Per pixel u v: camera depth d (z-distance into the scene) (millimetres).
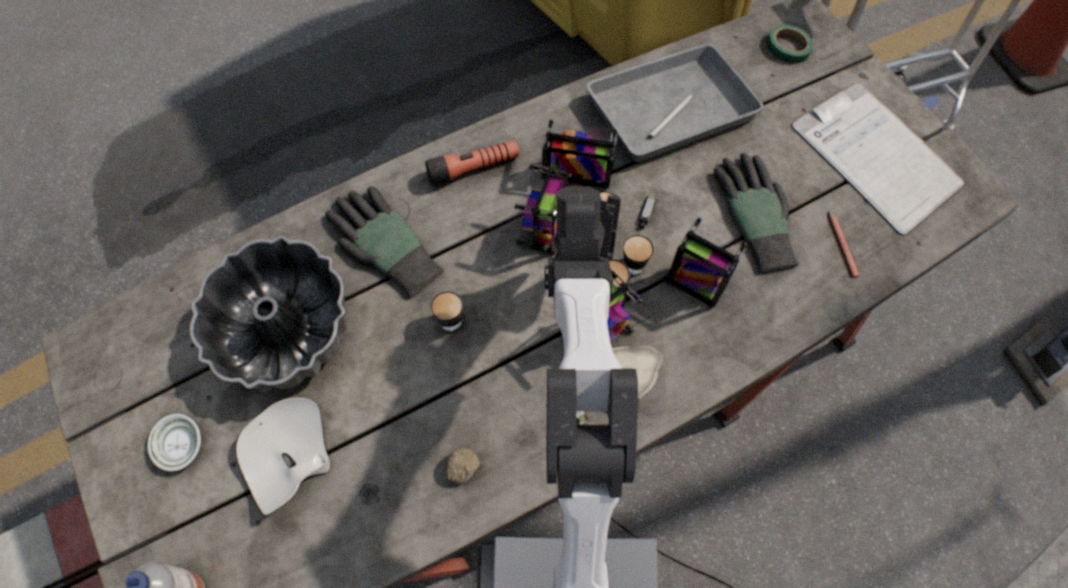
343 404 1140
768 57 1467
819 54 1475
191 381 1157
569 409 715
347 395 1147
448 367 1167
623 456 721
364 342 1187
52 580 1576
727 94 1413
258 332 1148
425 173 1334
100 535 1036
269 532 1048
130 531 1042
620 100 1404
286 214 1299
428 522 1058
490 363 1170
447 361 1172
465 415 1132
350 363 1171
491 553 1780
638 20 2075
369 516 1061
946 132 1385
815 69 1454
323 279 1198
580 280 879
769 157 1349
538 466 1095
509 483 1084
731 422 1919
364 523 1056
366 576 1021
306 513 1062
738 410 1866
